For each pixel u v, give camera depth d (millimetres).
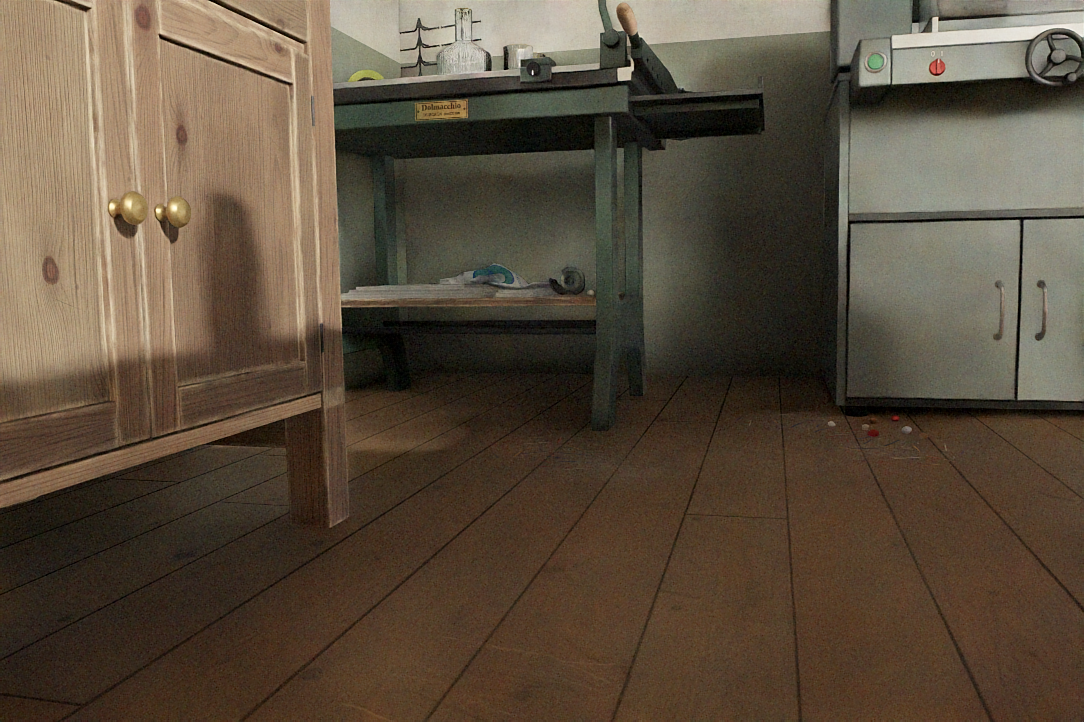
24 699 838
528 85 2167
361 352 3117
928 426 2171
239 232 1161
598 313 2242
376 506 1521
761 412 2424
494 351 3443
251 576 1177
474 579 1153
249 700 833
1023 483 1596
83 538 1358
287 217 1276
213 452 2004
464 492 1607
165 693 849
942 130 2199
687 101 2144
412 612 1045
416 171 3446
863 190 2258
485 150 2778
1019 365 2193
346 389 3009
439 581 1148
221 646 956
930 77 1985
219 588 1133
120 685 866
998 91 2159
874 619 998
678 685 850
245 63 1156
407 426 2301
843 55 2302
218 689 856
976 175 2190
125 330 944
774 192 3133
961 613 1010
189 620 1029
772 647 931
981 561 1184
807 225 3117
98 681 875
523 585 1129
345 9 2973
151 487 1681
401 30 3404
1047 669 865
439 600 1082
